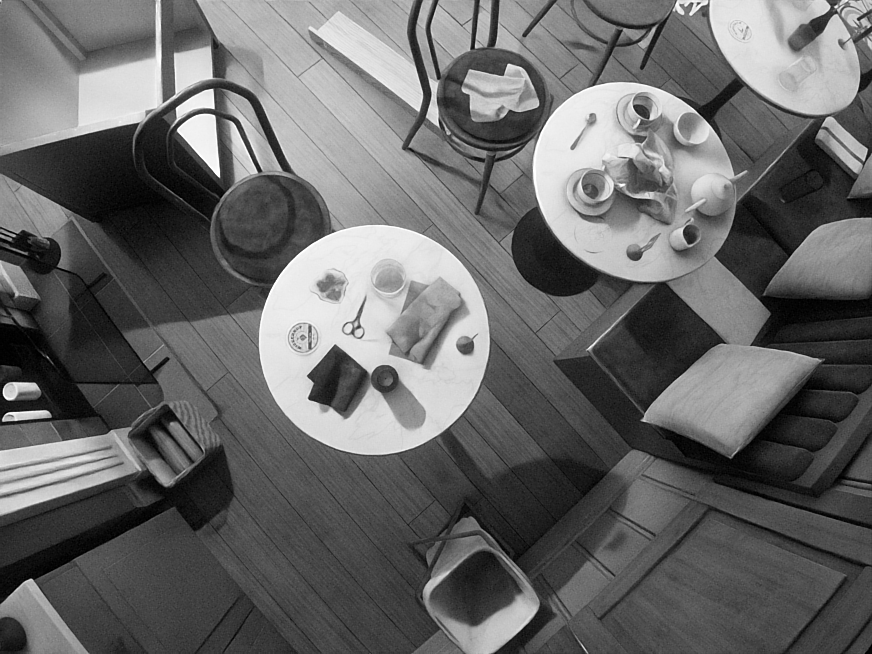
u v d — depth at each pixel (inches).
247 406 76.21
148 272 79.01
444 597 61.91
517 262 79.36
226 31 85.54
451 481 74.94
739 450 44.65
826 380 45.55
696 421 49.00
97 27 74.40
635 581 47.94
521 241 79.62
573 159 51.69
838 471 38.08
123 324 77.73
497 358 77.71
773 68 53.93
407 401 47.90
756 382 47.20
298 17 86.03
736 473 48.98
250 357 77.27
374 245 50.09
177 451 70.97
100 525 59.47
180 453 71.12
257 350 77.44
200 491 74.21
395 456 75.38
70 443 59.80
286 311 49.02
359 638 71.40
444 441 75.79
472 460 75.43
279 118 83.08
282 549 73.18
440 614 55.31
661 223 50.82
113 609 45.95
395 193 81.38
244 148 82.22
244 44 85.15
